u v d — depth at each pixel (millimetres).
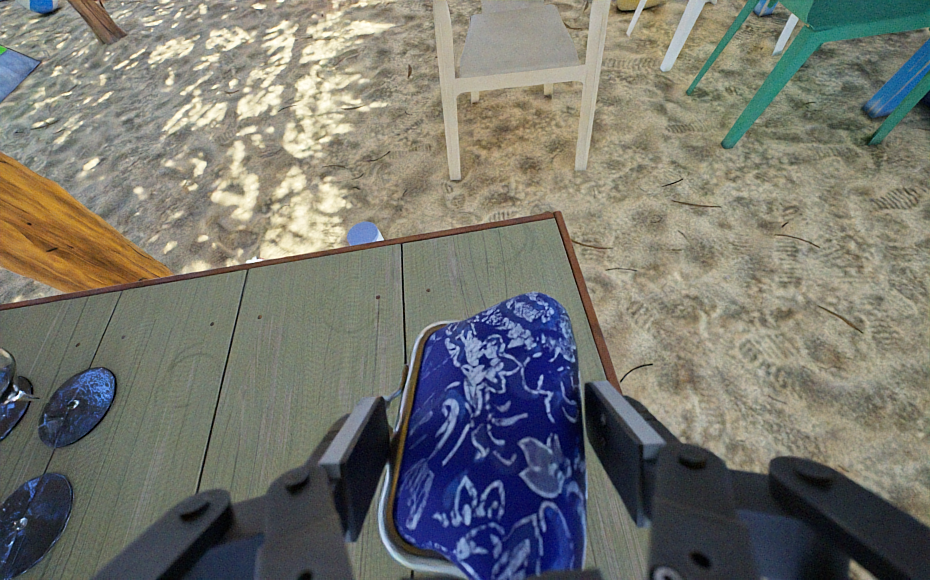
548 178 1457
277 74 2142
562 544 87
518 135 1607
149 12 2890
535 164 1504
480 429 101
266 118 1929
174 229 1589
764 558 64
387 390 345
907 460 857
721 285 1132
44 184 763
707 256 1188
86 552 308
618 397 100
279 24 2482
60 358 413
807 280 1105
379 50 2127
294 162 1712
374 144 1700
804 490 61
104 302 446
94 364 402
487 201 1437
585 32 1944
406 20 2278
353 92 1941
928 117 1359
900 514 55
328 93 1970
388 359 361
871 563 50
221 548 66
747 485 69
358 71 2039
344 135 1763
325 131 1801
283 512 66
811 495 60
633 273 1193
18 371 411
